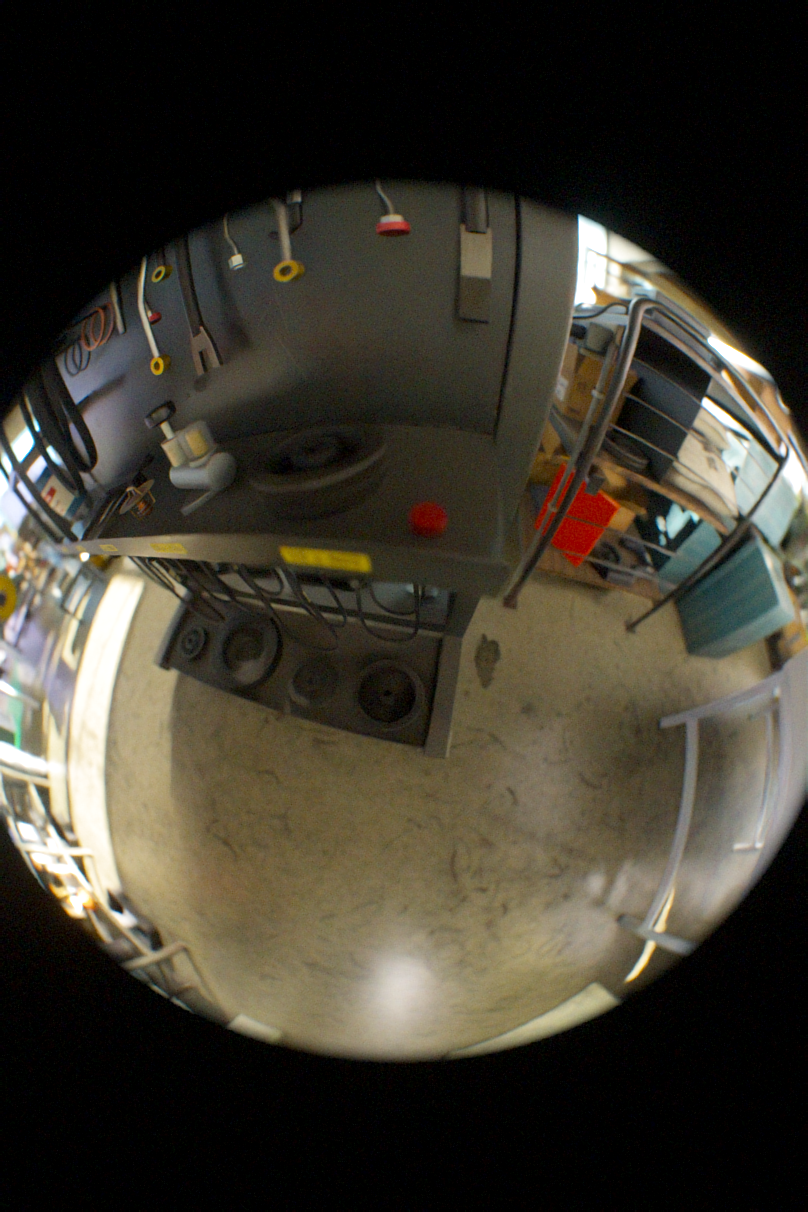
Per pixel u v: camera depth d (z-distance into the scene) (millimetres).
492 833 677
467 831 689
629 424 488
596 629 997
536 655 962
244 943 389
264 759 816
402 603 801
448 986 307
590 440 411
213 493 238
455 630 767
